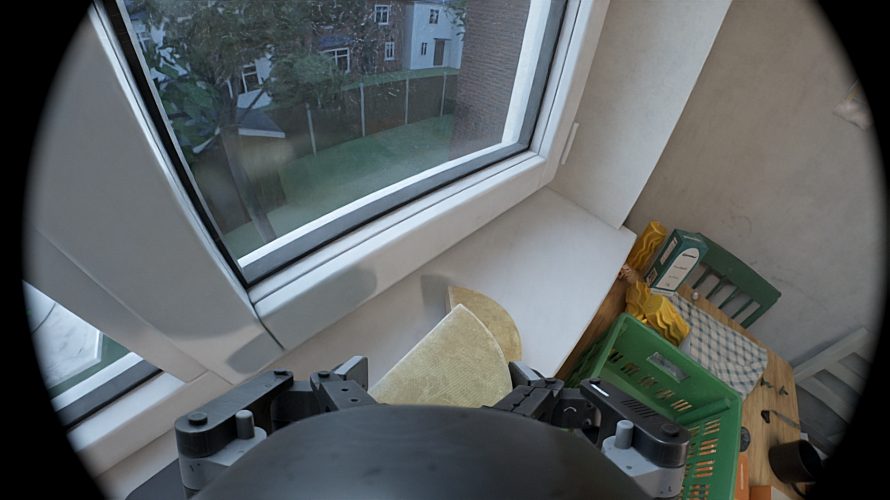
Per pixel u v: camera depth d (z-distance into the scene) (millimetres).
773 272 602
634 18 289
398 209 285
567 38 299
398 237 257
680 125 677
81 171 58
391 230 262
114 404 131
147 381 153
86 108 51
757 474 325
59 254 69
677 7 242
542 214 479
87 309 86
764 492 278
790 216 517
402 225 269
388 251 253
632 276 732
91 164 60
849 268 419
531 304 341
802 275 530
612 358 491
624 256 428
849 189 376
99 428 115
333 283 220
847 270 424
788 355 614
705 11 221
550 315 331
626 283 710
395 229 263
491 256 392
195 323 132
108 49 51
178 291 115
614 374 500
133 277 91
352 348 272
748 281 633
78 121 51
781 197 522
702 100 593
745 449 367
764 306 602
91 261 72
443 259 378
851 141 342
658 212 858
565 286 368
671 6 246
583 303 349
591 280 381
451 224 311
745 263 670
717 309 668
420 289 339
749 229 628
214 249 142
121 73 59
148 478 130
